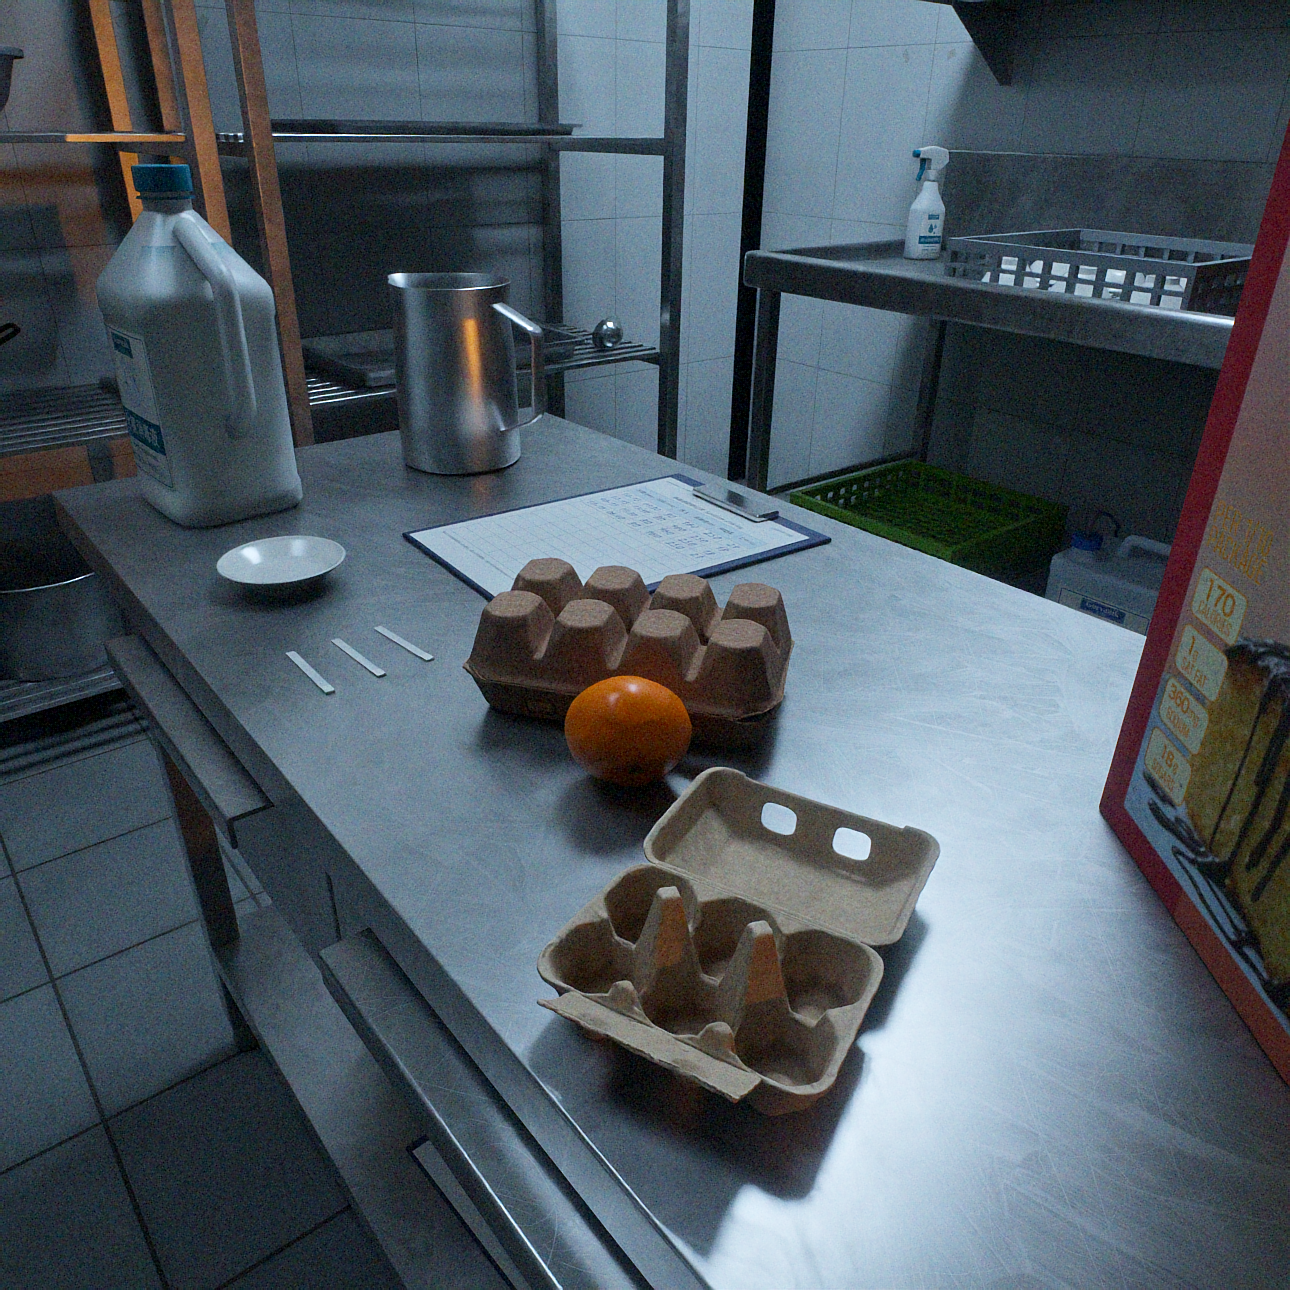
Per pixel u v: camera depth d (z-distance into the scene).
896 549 0.893
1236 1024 0.420
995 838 0.529
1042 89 2.407
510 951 0.451
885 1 2.660
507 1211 0.392
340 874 0.532
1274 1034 0.400
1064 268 2.047
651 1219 0.342
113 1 1.942
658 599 0.633
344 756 0.588
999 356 2.701
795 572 0.843
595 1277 0.369
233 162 2.185
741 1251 0.332
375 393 2.060
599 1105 0.381
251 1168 1.202
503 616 0.599
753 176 3.128
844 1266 0.328
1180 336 1.613
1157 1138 0.371
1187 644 0.466
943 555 2.245
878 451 3.115
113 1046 1.357
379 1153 1.008
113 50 1.939
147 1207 1.155
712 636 0.580
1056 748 0.608
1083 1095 0.388
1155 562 2.091
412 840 0.520
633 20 2.667
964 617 0.770
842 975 0.422
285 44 2.163
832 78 2.858
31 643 1.898
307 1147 1.229
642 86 2.760
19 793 1.863
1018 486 2.769
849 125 2.859
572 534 0.900
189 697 0.737
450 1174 0.985
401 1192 0.972
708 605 0.646
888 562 0.866
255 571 0.809
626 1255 0.377
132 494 0.991
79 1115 1.261
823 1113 0.379
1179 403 2.370
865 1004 0.387
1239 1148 0.368
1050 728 0.628
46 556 2.109
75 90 1.957
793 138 3.025
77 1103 1.277
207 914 1.229
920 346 2.887
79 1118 1.257
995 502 2.660
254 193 1.759
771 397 2.418
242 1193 1.174
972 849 0.521
